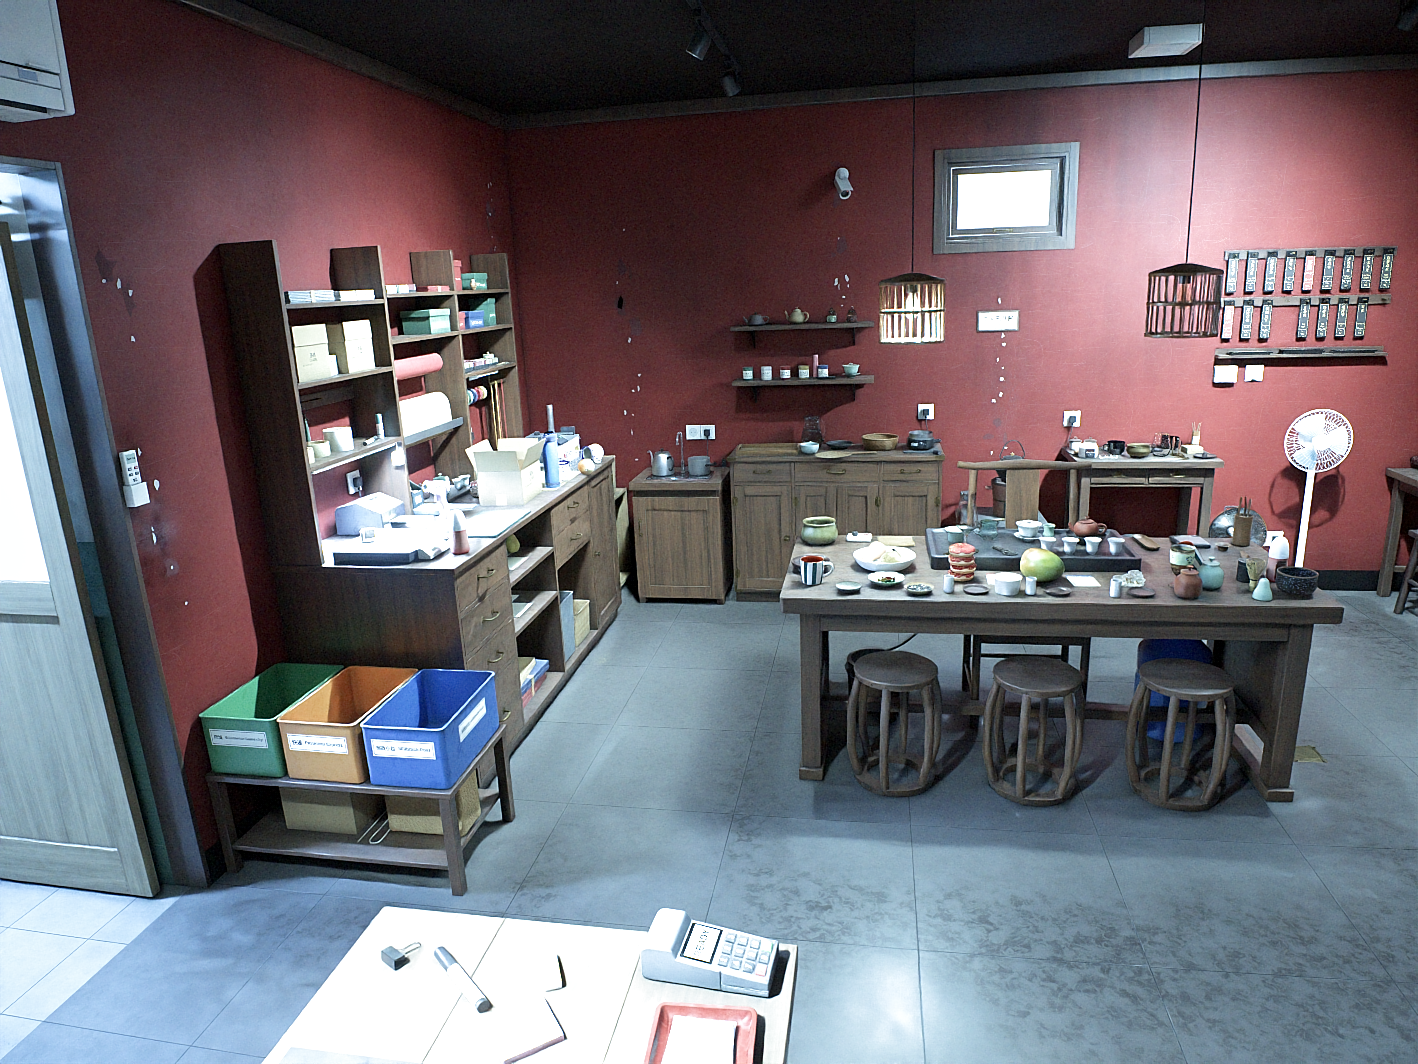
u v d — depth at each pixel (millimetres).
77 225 2332
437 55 3680
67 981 2430
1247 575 3036
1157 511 4998
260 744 2749
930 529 3674
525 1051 1057
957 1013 2220
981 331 4909
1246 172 4480
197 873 2808
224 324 2893
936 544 3506
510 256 5206
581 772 3436
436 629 3084
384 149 3839
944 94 4604
